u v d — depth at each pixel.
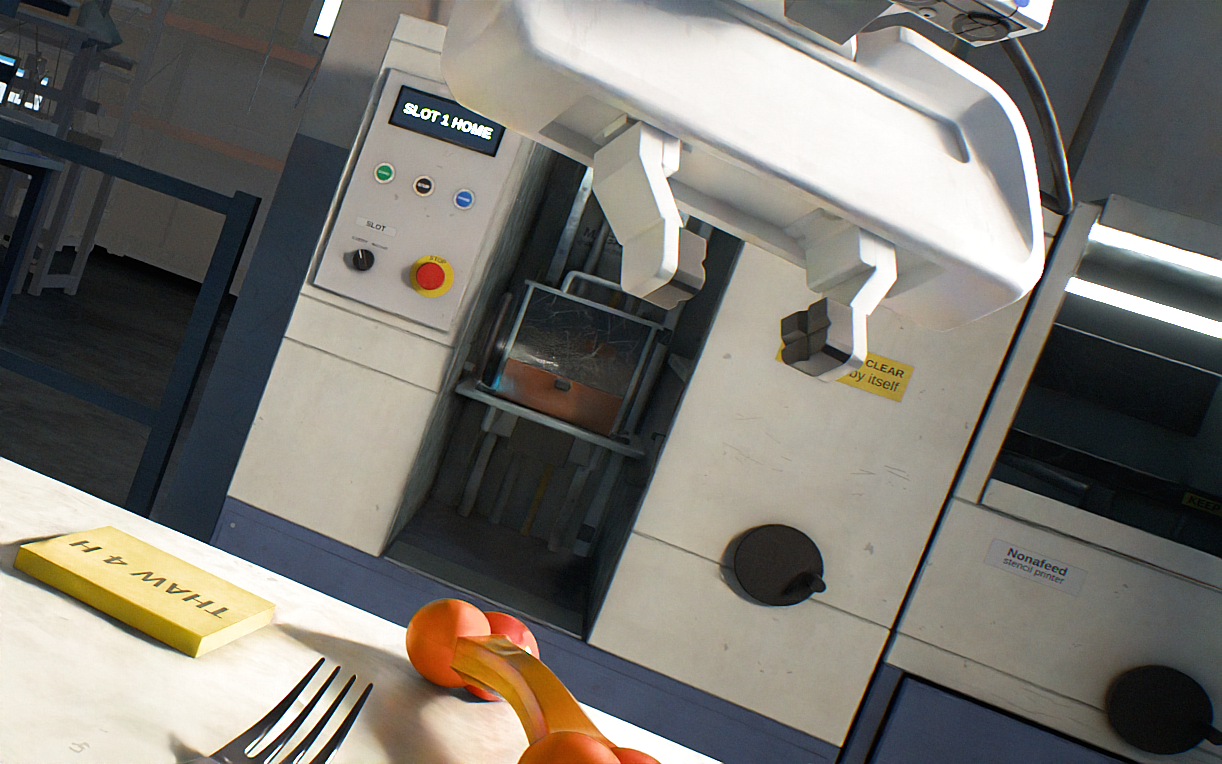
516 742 0.539
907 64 0.475
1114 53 2.571
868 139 0.461
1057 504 1.916
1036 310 1.931
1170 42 2.689
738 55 0.454
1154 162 2.697
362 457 2.212
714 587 2.055
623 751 0.458
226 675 0.507
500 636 0.557
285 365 2.250
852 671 1.999
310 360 2.237
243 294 3.241
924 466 1.972
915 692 1.959
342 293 2.210
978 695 1.951
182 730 0.446
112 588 0.531
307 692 0.517
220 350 3.257
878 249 0.452
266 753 0.427
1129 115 2.709
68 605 0.524
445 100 2.160
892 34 0.474
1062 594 1.921
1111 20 2.719
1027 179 0.475
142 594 0.535
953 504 1.961
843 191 0.446
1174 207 2.686
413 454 2.188
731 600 2.048
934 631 1.968
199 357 3.278
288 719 0.485
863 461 1.996
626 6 0.443
